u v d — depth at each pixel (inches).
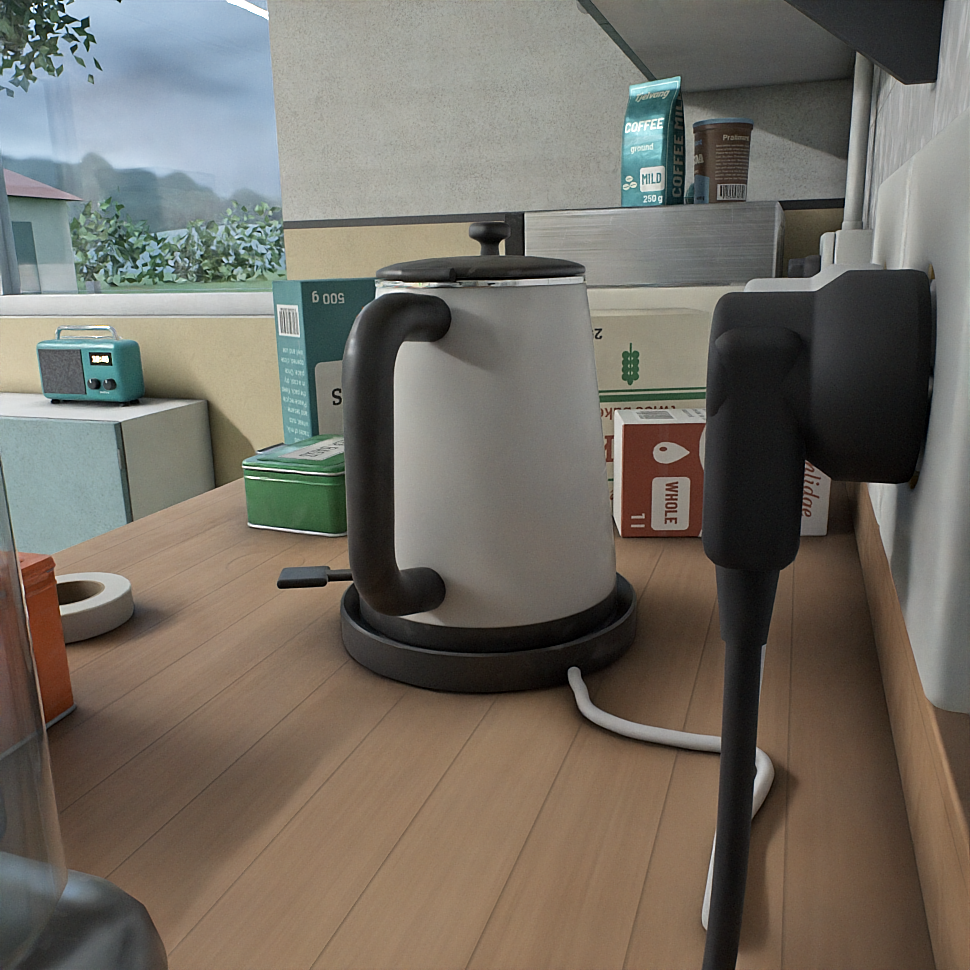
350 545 16.07
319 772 15.49
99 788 15.17
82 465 76.77
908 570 5.80
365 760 15.83
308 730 16.89
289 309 34.99
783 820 13.89
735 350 5.77
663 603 22.67
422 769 15.51
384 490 15.79
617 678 18.69
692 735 15.90
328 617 22.27
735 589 6.52
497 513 17.89
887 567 18.51
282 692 18.42
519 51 68.86
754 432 5.84
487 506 17.86
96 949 3.10
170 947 11.58
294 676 19.12
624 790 14.77
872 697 17.65
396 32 71.70
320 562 26.38
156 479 79.72
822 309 5.72
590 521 18.99
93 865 13.21
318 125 75.83
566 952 11.35
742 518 6.00
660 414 28.36
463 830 13.82
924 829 12.24
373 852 13.36
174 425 81.60
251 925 11.94
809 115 63.26
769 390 5.74
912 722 13.89
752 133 64.77
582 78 67.79
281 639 21.03
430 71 71.53
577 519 18.65
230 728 17.03
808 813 14.05
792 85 63.17
